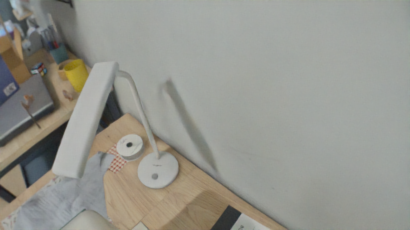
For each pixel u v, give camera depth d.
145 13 0.355
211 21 0.269
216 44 0.288
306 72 0.219
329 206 0.310
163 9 0.317
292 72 0.232
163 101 0.507
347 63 0.181
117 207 0.506
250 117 0.327
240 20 0.239
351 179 0.250
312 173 0.298
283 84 0.250
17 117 0.550
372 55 0.159
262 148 0.350
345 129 0.221
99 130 0.946
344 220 0.301
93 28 0.569
